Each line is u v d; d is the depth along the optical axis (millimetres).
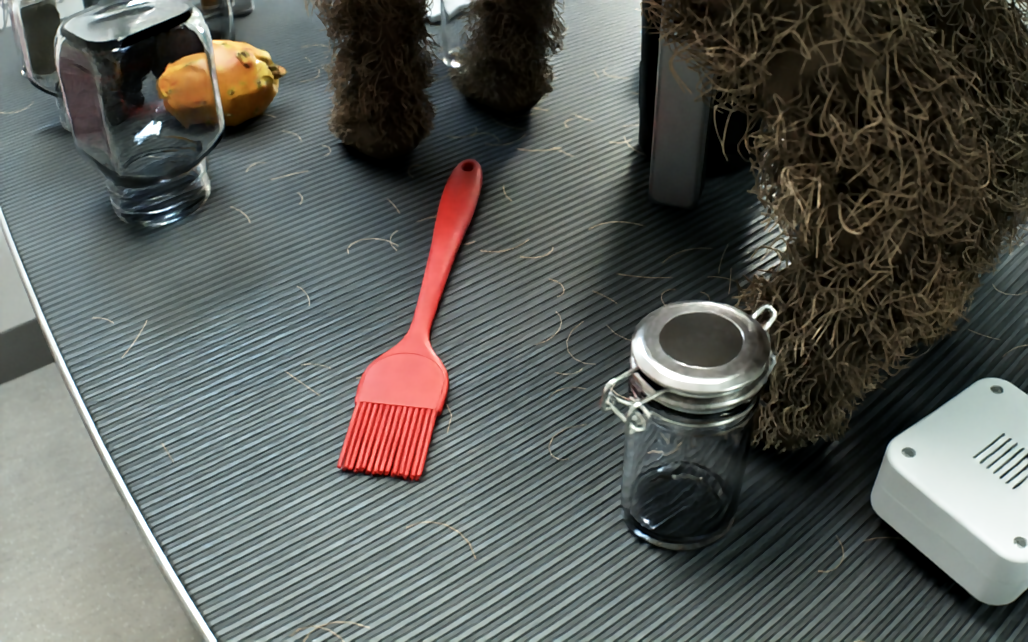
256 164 604
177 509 353
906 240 322
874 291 332
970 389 369
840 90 307
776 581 337
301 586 327
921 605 323
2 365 1497
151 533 343
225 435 394
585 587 335
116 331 450
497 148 629
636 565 345
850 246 329
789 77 320
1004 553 293
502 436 405
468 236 539
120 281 487
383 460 382
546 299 491
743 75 340
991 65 362
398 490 374
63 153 611
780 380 377
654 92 589
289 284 494
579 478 385
